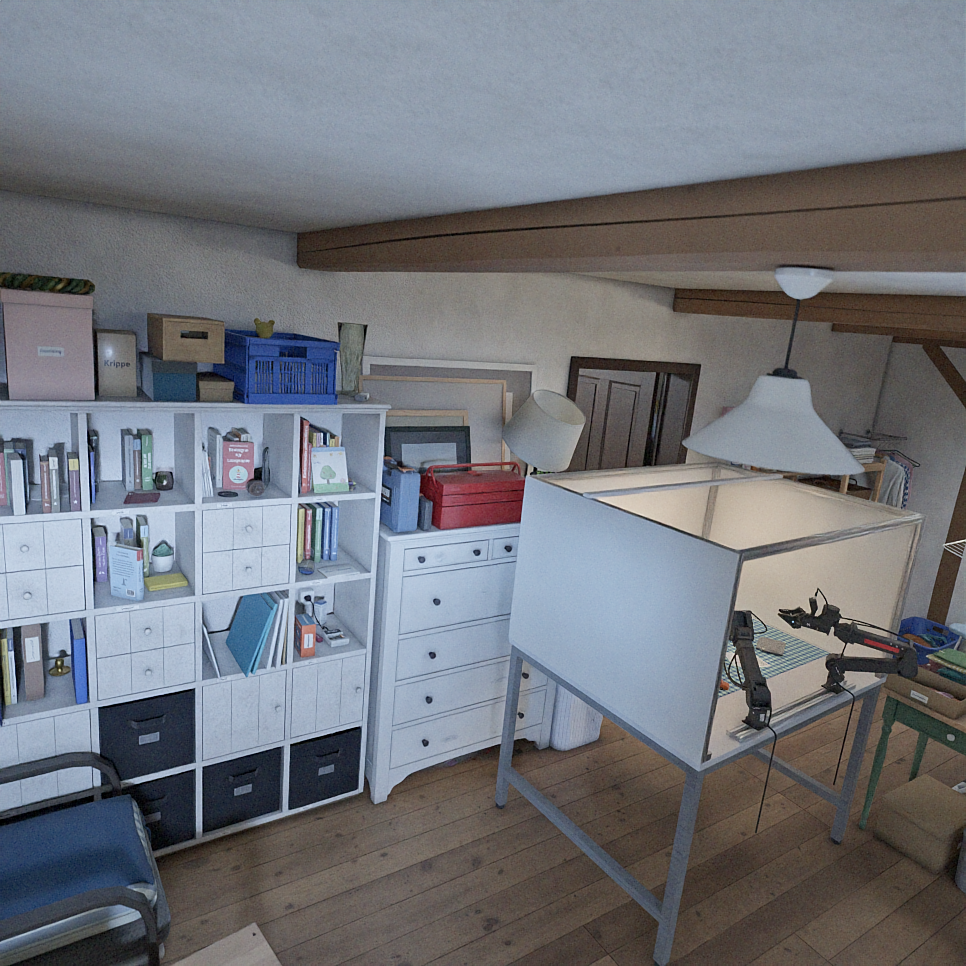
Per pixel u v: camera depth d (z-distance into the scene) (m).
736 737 2.485
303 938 2.542
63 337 2.206
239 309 2.880
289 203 2.021
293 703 2.967
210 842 2.942
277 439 2.851
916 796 3.350
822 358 5.186
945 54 0.619
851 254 1.020
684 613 2.334
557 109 0.886
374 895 2.755
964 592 5.308
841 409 5.490
